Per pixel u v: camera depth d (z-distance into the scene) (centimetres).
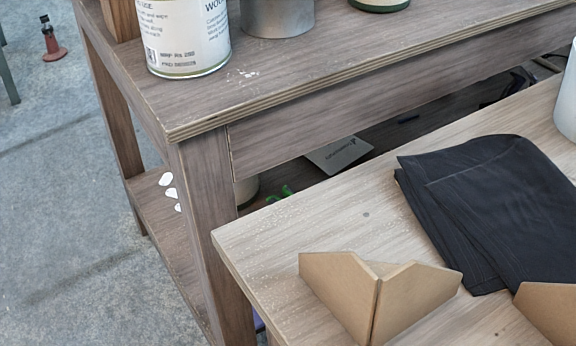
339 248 46.5
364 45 66.9
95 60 111.6
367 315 35.8
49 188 165.5
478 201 47.4
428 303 39.4
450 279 39.1
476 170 50.5
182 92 60.5
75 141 183.5
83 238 148.9
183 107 58.3
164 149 66.1
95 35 88.3
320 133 69.0
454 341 38.8
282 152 67.4
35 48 241.6
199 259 73.8
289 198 51.4
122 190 163.4
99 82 115.2
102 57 89.4
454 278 39.5
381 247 46.3
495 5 75.9
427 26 70.5
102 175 169.1
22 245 147.3
